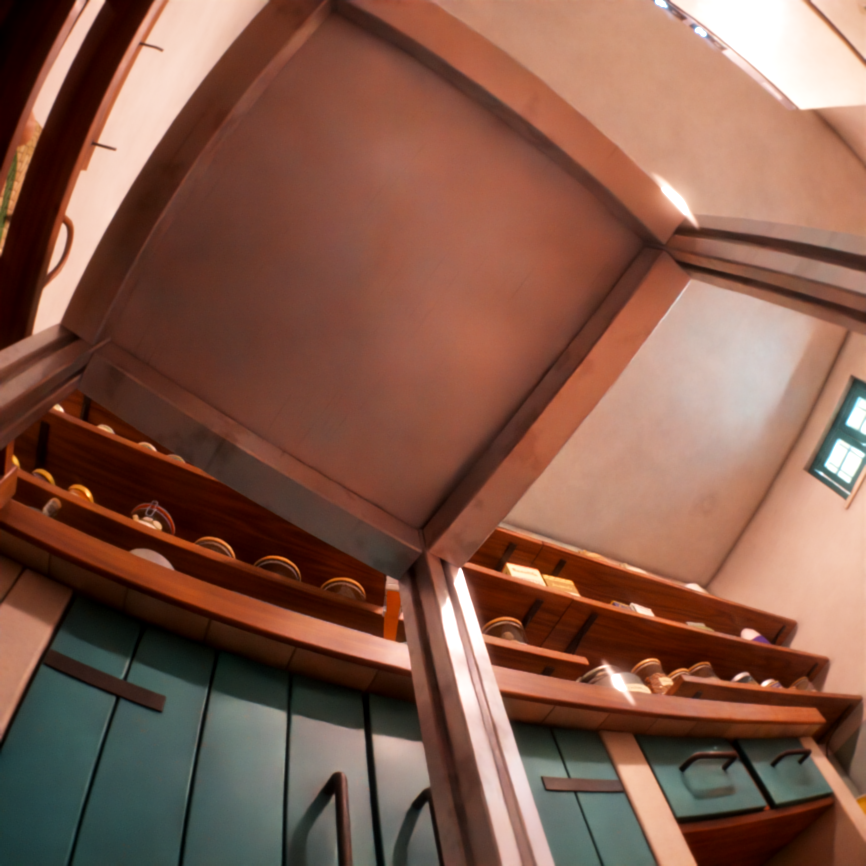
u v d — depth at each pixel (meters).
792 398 2.635
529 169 0.405
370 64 0.358
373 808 0.486
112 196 1.328
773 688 1.526
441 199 0.407
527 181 0.408
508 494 0.464
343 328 0.435
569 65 1.913
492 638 1.226
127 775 0.379
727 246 0.329
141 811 0.354
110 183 1.270
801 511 2.554
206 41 1.330
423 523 0.508
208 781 0.420
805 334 2.504
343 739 0.547
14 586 0.487
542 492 2.624
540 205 0.417
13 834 0.259
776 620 2.232
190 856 0.338
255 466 0.427
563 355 0.459
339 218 0.402
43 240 0.414
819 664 1.998
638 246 0.437
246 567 1.071
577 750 0.673
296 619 0.628
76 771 0.351
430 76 0.368
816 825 0.722
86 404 1.470
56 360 0.324
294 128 0.371
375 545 0.466
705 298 2.366
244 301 0.416
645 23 1.846
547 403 0.440
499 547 1.832
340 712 0.583
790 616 2.371
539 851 0.232
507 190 0.409
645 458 2.634
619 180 0.379
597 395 0.441
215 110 0.325
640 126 2.039
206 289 0.408
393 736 0.582
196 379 0.433
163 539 1.016
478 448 0.487
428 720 0.331
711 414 2.596
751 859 0.732
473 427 0.479
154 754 0.416
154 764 0.406
